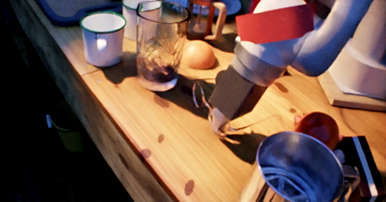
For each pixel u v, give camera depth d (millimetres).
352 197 422
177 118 538
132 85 591
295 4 362
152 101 563
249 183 358
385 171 493
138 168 502
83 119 688
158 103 561
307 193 401
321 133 455
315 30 356
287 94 631
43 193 1351
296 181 415
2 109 1715
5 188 1331
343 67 637
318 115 474
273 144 385
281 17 363
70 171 1468
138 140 488
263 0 382
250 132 532
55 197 1347
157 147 482
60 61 699
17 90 1824
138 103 554
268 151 392
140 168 495
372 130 577
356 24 339
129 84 592
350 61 617
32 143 1562
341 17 335
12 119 1668
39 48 866
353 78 625
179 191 426
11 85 1886
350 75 627
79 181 1433
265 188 321
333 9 342
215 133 521
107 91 569
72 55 644
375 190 389
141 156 472
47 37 740
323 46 350
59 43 674
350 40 672
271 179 413
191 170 456
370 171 415
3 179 1366
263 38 382
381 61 612
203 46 660
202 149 490
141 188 524
